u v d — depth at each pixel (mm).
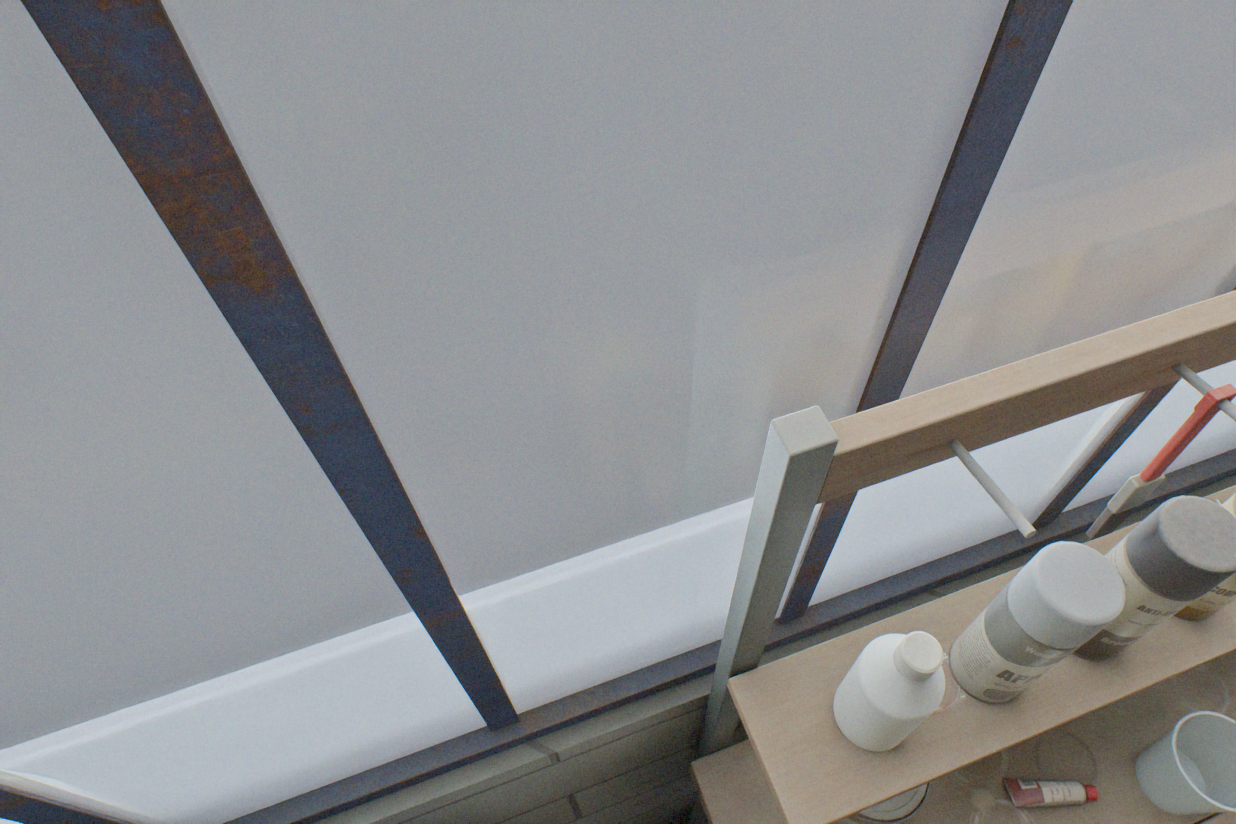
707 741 993
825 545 772
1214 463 1045
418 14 261
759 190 379
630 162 339
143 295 307
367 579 534
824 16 316
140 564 436
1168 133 458
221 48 249
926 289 481
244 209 285
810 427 443
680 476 575
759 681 735
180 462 385
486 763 873
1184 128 459
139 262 296
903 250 456
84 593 439
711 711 902
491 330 389
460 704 787
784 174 376
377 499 452
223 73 255
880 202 416
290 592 513
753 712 719
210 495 412
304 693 640
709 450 560
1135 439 880
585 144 324
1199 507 610
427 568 534
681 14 294
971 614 769
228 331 334
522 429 462
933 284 480
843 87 348
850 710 662
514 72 289
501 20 273
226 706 609
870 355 536
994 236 477
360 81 272
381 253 331
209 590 479
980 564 970
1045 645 604
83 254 286
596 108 313
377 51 266
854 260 447
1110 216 505
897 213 428
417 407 415
